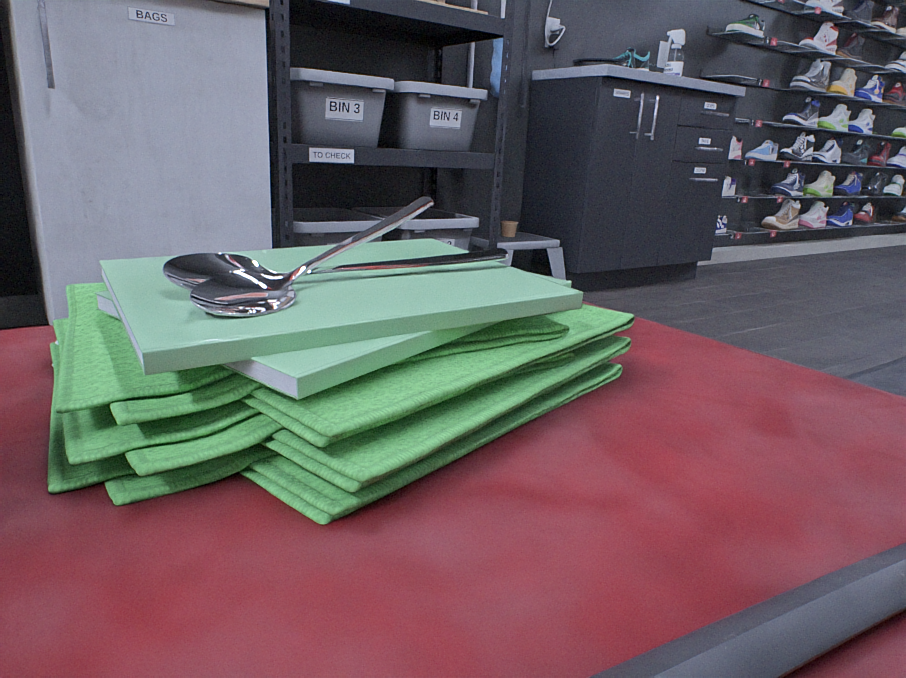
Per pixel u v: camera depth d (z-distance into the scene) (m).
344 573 0.218
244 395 0.277
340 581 0.214
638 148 2.642
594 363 0.391
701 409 0.378
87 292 0.390
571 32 2.798
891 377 0.582
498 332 0.353
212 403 0.270
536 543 0.241
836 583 0.210
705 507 0.272
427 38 2.394
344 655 0.184
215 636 0.188
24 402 0.337
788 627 0.188
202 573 0.214
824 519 0.269
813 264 3.908
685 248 3.008
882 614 0.202
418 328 0.310
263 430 0.272
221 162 1.531
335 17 2.145
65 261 1.400
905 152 4.707
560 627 0.199
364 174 2.413
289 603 0.203
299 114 1.823
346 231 1.952
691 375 0.437
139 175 1.438
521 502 0.268
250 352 0.268
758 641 0.182
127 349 0.317
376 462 0.252
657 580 0.224
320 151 1.824
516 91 2.713
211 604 0.200
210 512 0.248
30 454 0.284
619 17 2.933
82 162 1.370
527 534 0.246
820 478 0.304
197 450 0.261
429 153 2.032
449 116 2.084
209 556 0.223
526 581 0.219
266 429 0.272
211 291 0.305
